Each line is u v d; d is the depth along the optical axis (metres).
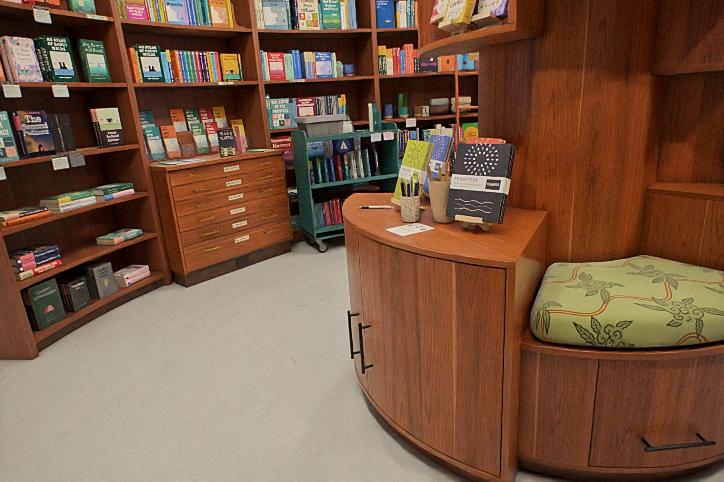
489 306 1.225
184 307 2.983
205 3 3.348
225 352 2.393
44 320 2.563
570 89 1.478
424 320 1.378
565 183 1.566
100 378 2.231
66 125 2.742
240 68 3.611
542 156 1.573
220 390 2.070
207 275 3.423
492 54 1.635
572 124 1.506
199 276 3.375
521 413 1.413
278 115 3.891
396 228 1.519
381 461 1.600
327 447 1.683
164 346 2.498
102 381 2.204
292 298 3.008
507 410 1.284
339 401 1.937
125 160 3.162
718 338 1.240
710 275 1.407
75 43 3.001
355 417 1.832
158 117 3.502
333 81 4.165
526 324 1.404
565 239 1.620
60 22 2.785
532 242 1.365
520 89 1.562
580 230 1.599
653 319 1.216
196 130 3.662
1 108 2.591
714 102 1.550
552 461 1.419
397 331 1.489
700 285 1.339
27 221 2.470
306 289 3.140
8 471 1.672
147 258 3.368
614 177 1.544
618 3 1.386
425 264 1.319
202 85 3.413
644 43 1.435
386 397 1.642
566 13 1.421
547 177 1.584
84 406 2.021
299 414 1.873
